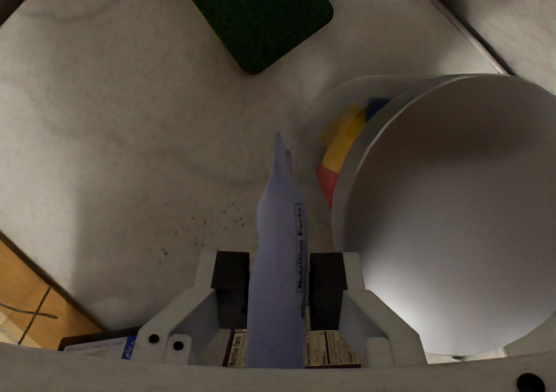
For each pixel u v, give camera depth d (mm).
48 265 280
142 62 295
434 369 88
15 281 273
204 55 300
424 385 84
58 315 274
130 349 248
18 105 285
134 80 294
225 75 300
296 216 126
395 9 315
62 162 286
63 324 274
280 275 121
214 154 296
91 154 288
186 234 291
